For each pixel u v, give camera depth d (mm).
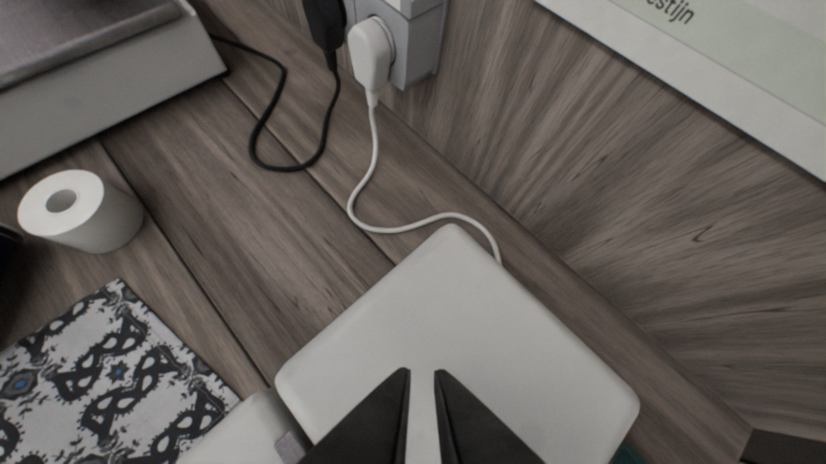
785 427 245
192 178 340
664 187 198
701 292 225
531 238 335
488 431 67
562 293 312
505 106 253
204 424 248
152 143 356
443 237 180
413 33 227
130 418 247
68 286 287
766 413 250
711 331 240
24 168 318
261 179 345
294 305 292
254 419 143
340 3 259
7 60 257
